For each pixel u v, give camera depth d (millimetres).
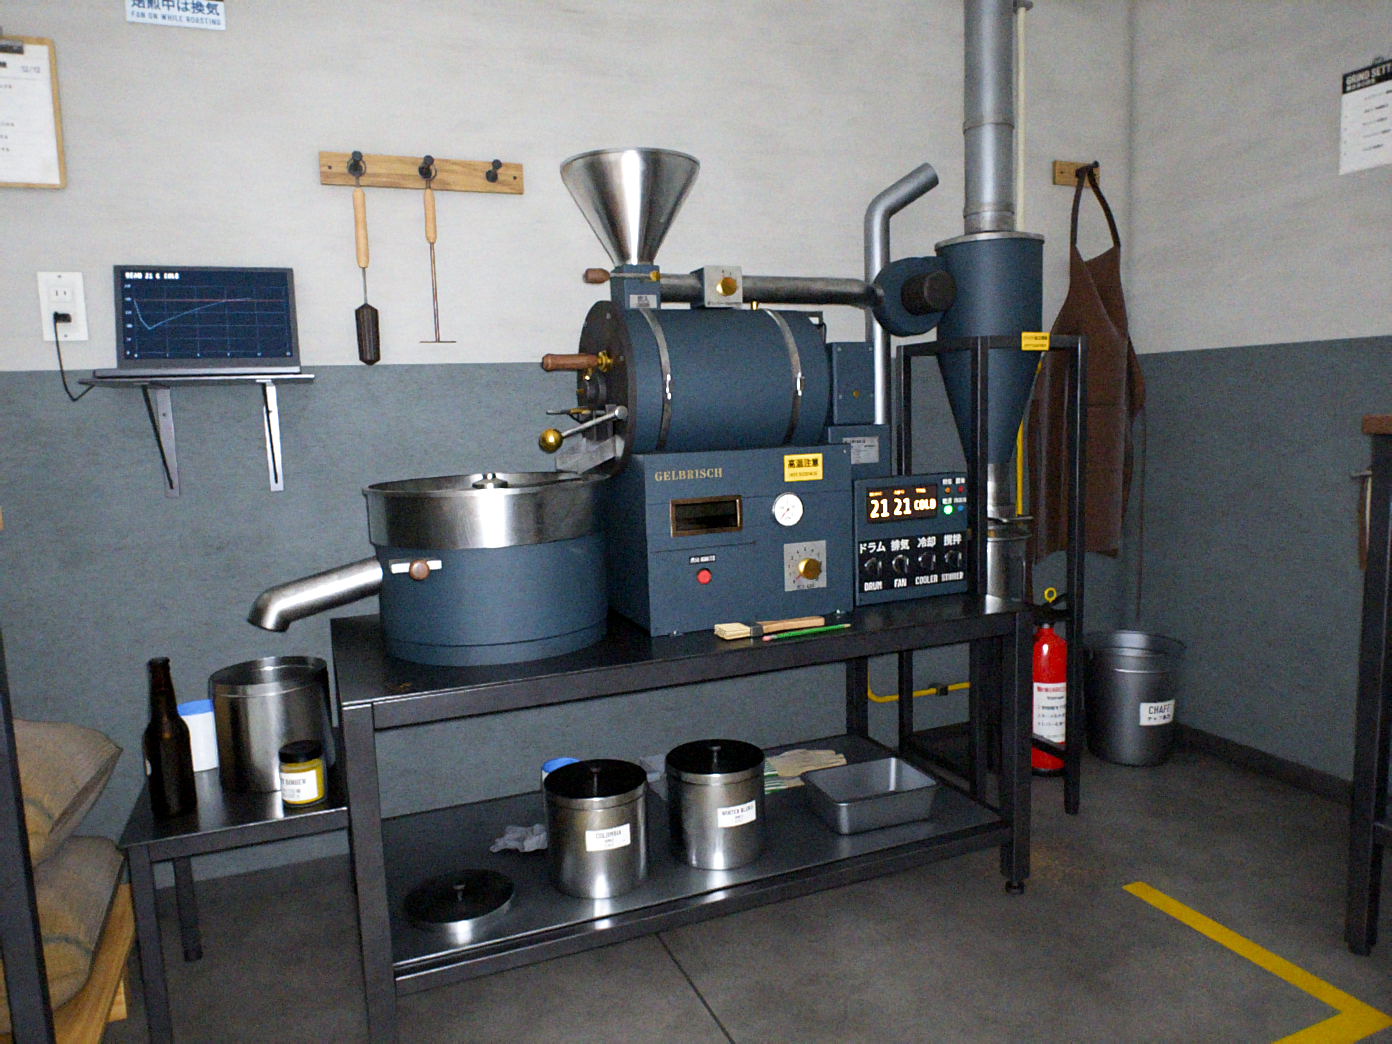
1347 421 2056
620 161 1574
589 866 1548
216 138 1718
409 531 1442
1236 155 2249
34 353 1644
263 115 1743
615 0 1970
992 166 1996
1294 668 2214
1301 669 2198
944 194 2324
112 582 1725
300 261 1792
